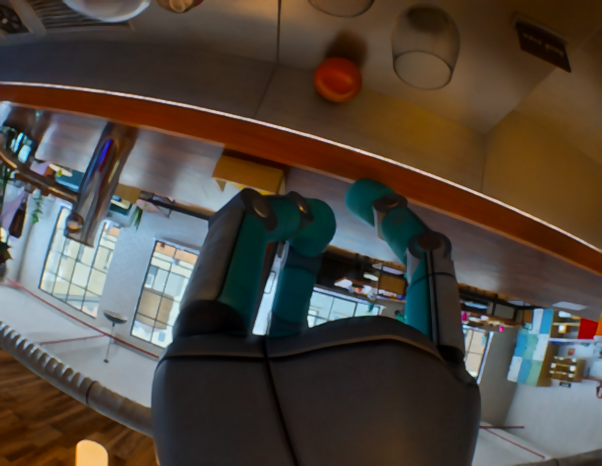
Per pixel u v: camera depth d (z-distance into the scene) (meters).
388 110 0.570
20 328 4.222
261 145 0.515
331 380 0.058
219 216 0.118
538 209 0.563
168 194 0.967
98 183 0.548
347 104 0.565
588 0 0.208
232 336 0.071
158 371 0.068
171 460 0.053
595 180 0.598
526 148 0.587
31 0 0.397
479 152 0.571
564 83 0.454
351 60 0.514
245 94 0.554
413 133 0.565
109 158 0.559
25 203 0.463
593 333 4.509
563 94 0.481
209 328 0.075
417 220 0.142
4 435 0.993
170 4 0.307
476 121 0.554
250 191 0.121
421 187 0.523
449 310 0.103
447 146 0.567
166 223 7.085
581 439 3.959
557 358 5.569
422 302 0.108
